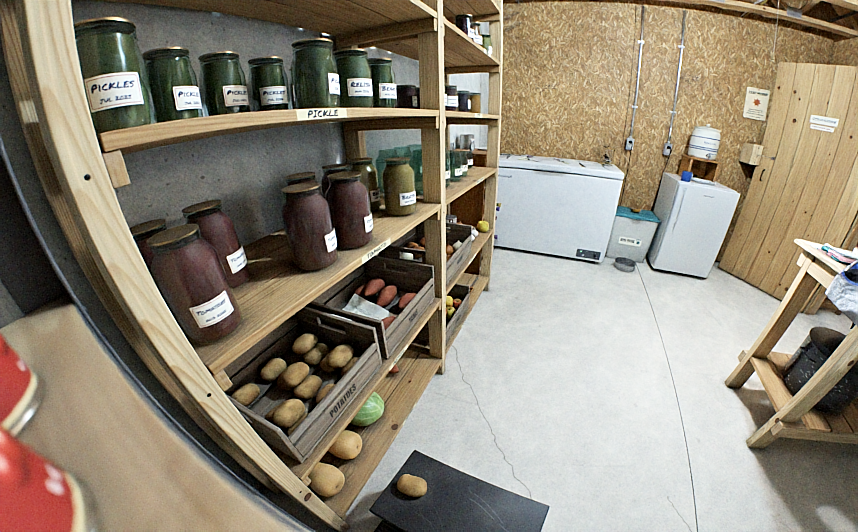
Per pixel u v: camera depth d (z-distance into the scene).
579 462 0.944
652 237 2.244
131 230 0.348
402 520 0.610
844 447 0.652
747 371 1.053
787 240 1.611
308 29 0.665
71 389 0.071
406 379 1.224
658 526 0.669
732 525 0.591
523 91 2.418
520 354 1.503
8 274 0.099
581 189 2.122
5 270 0.097
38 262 0.115
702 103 1.836
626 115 2.177
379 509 0.636
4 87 0.193
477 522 0.601
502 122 2.639
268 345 0.788
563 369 1.388
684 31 1.613
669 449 0.921
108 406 0.069
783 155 1.507
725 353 1.340
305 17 0.573
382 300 1.058
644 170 2.326
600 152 2.419
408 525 0.598
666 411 1.086
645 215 2.245
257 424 0.515
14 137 0.230
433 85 0.771
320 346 0.830
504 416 1.170
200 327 0.344
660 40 1.735
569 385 1.294
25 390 0.057
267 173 0.733
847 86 0.920
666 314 1.720
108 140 0.184
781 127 1.457
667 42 1.719
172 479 0.053
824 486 0.562
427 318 1.047
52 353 0.086
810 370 0.722
